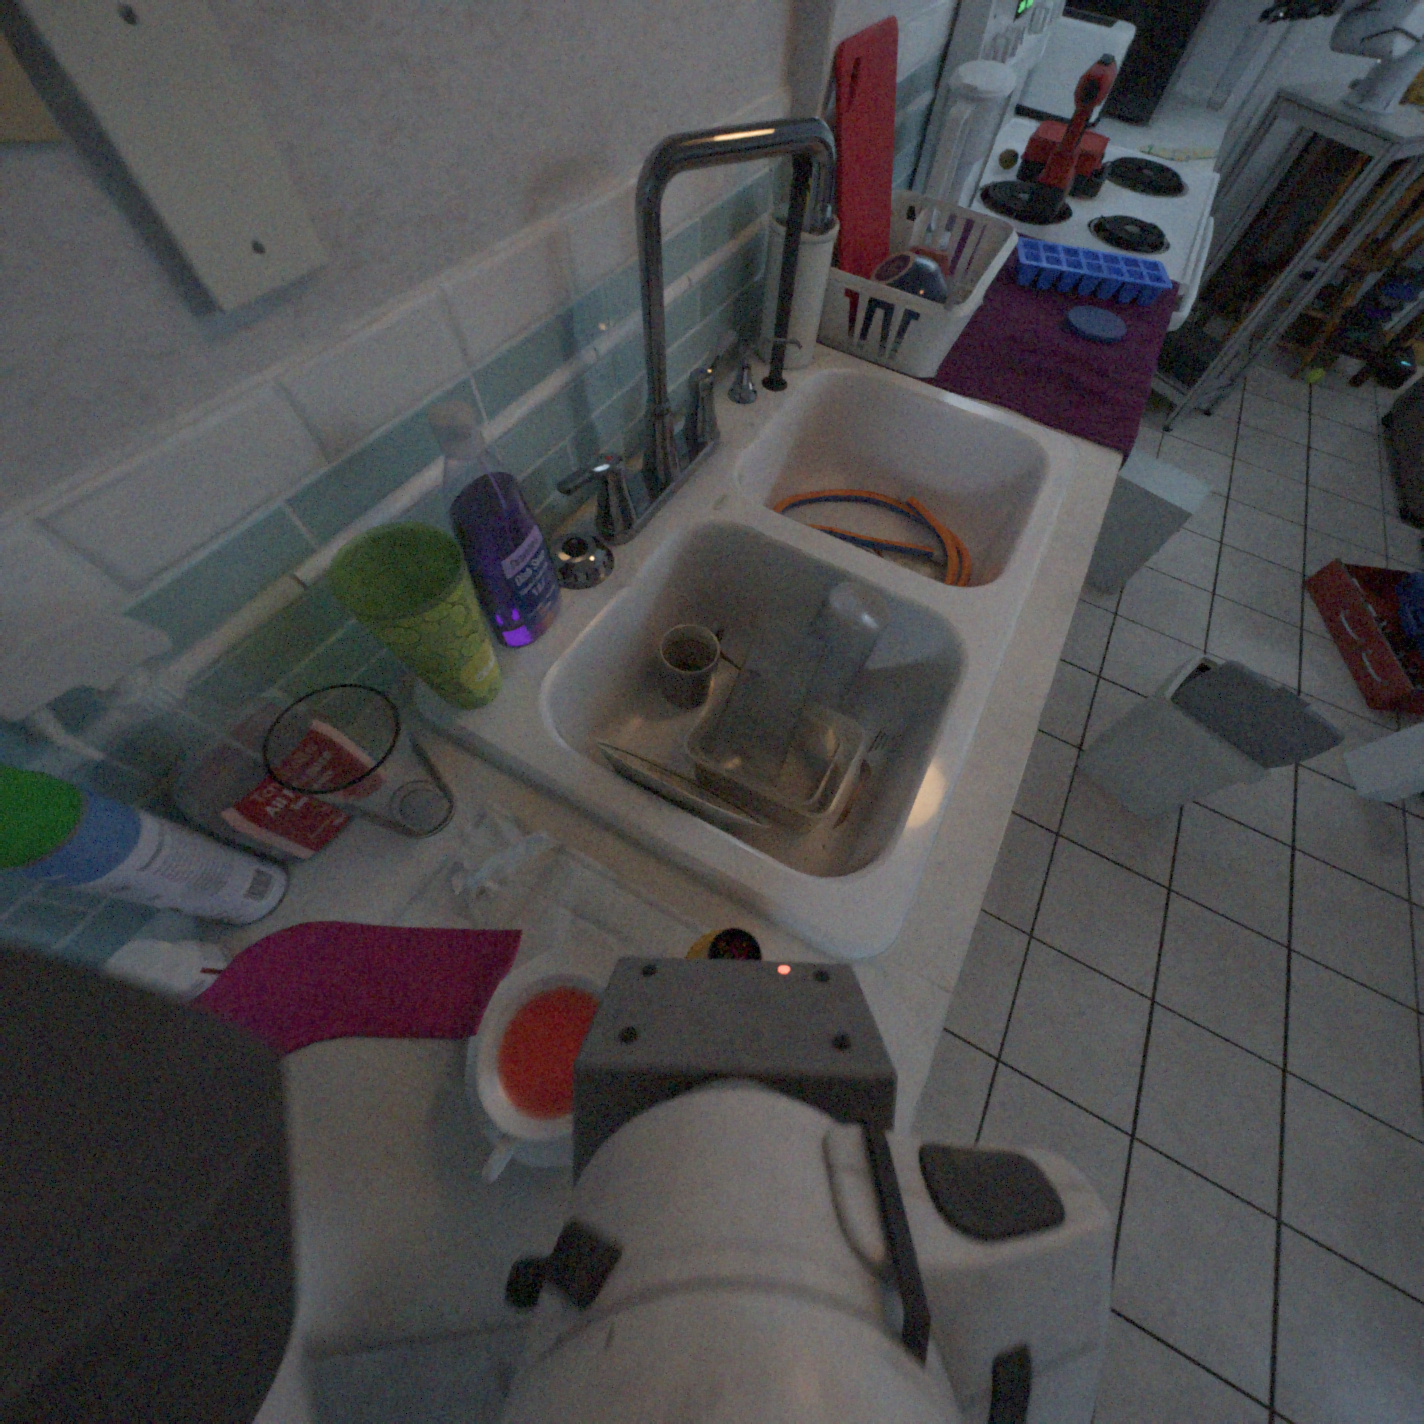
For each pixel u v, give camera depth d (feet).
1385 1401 3.448
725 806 2.235
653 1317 0.293
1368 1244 3.814
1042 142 4.248
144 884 1.185
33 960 0.194
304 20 0.997
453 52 1.219
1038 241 3.595
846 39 2.231
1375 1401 3.444
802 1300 0.301
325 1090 1.356
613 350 2.079
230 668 1.371
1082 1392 0.396
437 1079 1.383
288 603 1.411
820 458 3.267
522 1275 0.423
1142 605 6.517
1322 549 7.235
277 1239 0.199
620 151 1.728
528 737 1.770
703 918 1.611
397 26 1.115
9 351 0.878
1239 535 7.243
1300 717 3.631
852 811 2.358
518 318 1.638
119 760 1.254
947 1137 3.922
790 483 3.179
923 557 3.151
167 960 1.286
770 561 2.345
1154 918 4.772
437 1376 1.115
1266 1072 4.272
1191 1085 4.191
